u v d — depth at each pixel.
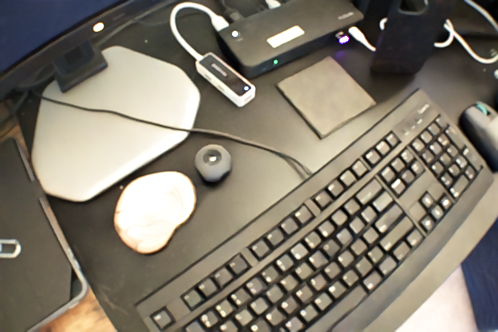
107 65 0.491
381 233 0.387
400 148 0.430
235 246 0.376
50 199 0.420
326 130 0.460
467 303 1.044
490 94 0.505
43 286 0.338
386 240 0.383
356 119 0.476
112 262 0.390
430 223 0.393
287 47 0.489
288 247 0.378
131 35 0.540
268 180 0.437
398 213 0.395
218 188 0.432
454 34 0.532
